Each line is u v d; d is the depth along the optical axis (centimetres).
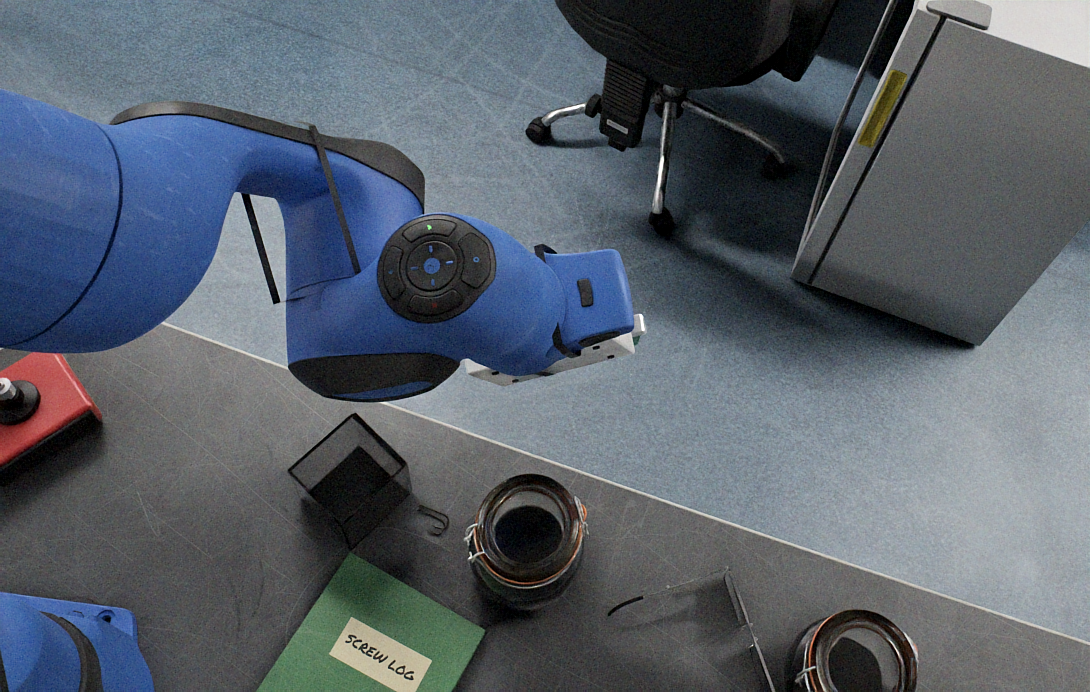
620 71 187.7
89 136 41.8
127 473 92.4
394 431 99.1
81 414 91.7
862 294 213.5
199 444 95.3
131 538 88.8
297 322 62.4
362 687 83.1
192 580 87.4
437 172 223.7
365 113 231.4
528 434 187.7
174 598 86.3
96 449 93.4
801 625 93.0
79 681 69.4
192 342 101.8
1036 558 186.6
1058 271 232.1
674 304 210.9
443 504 95.3
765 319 211.9
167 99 225.4
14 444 88.5
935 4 153.2
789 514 185.3
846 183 188.7
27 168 37.8
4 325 39.0
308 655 84.1
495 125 235.0
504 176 225.8
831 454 194.3
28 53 227.8
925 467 195.4
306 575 89.2
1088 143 161.8
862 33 275.8
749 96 253.6
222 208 49.4
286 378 100.9
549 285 68.4
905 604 95.6
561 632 89.5
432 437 99.3
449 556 92.3
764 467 190.5
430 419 100.8
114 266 41.4
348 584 88.2
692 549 96.1
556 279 70.1
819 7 176.6
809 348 208.9
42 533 87.8
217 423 96.9
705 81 179.9
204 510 91.4
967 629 94.9
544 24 259.3
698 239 222.6
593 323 70.3
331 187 61.7
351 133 227.1
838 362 207.8
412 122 231.8
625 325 70.6
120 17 239.2
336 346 60.9
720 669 89.5
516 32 255.9
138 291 42.9
